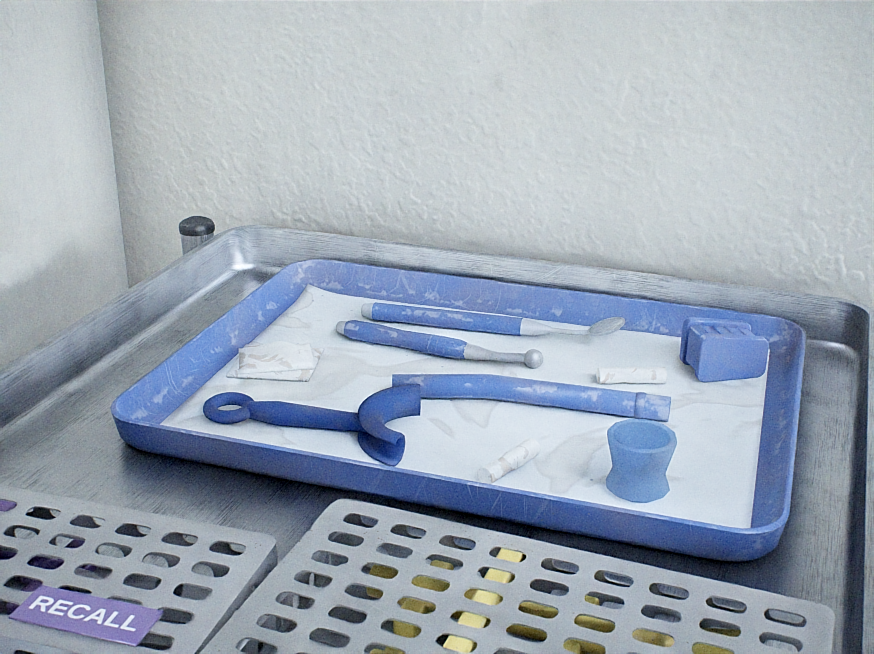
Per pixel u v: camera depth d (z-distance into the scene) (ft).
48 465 1.870
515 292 2.425
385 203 2.664
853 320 2.245
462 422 1.979
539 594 1.383
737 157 2.346
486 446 1.904
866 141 2.247
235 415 1.999
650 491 1.775
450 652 1.285
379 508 1.557
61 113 2.656
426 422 1.978
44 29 2.556
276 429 1.953
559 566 1.622
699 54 2.292
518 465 1.819
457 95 2.501
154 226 2.915
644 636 1.384
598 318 2.376
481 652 1.286
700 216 2.420
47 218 2.662
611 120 2.406
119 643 1.296
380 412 2.012
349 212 2.706
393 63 2.522
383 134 2.597
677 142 2.376
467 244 2.633
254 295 2.372
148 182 2.869
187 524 1.519
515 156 2.510
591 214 2.502
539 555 1.457
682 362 2.203
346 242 2.584
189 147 2.787
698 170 2.384
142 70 2.748
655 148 2.397
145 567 1.430
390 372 2.158
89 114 2.757
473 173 2.559
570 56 2.383
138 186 2.884
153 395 2.030
